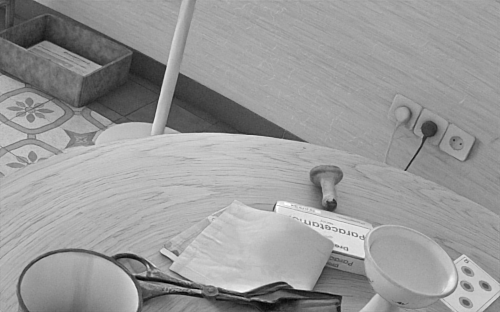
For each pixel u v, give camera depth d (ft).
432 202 2.648
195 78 7.407
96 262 1.754
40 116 6.973
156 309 2.026
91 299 1.844
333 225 2.310
